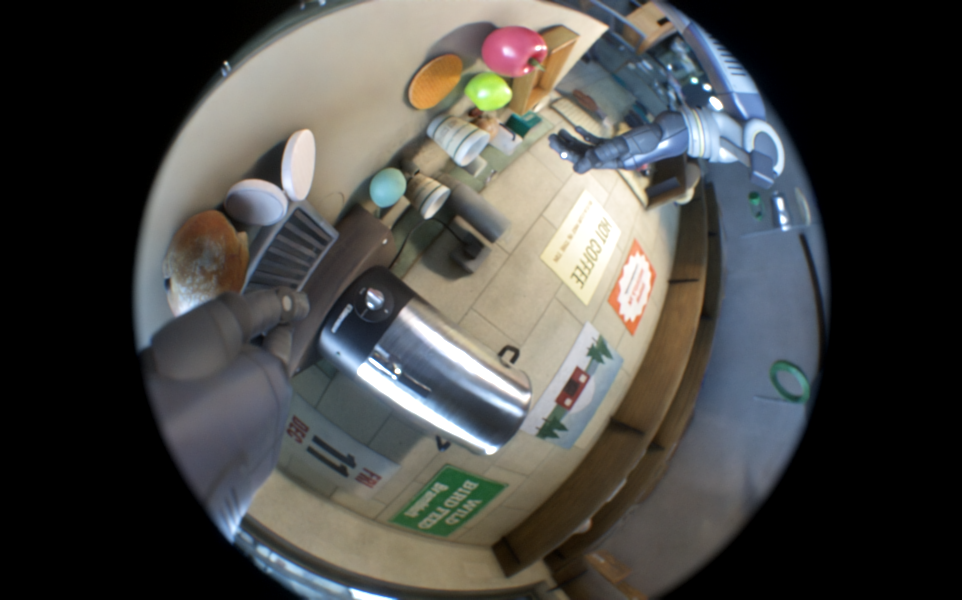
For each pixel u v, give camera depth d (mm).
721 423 582
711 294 910
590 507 533
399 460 558
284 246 197
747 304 755
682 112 90
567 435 734
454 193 526
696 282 784
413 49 113
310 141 118
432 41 115
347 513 446
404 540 469
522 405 395
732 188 1101
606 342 791
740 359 670
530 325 695
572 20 146
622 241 848
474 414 353
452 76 200
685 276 877
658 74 1684
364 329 309
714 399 733
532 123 580
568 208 760
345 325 299
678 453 736
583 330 755
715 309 837
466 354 384
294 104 76
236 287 97
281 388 52
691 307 755
